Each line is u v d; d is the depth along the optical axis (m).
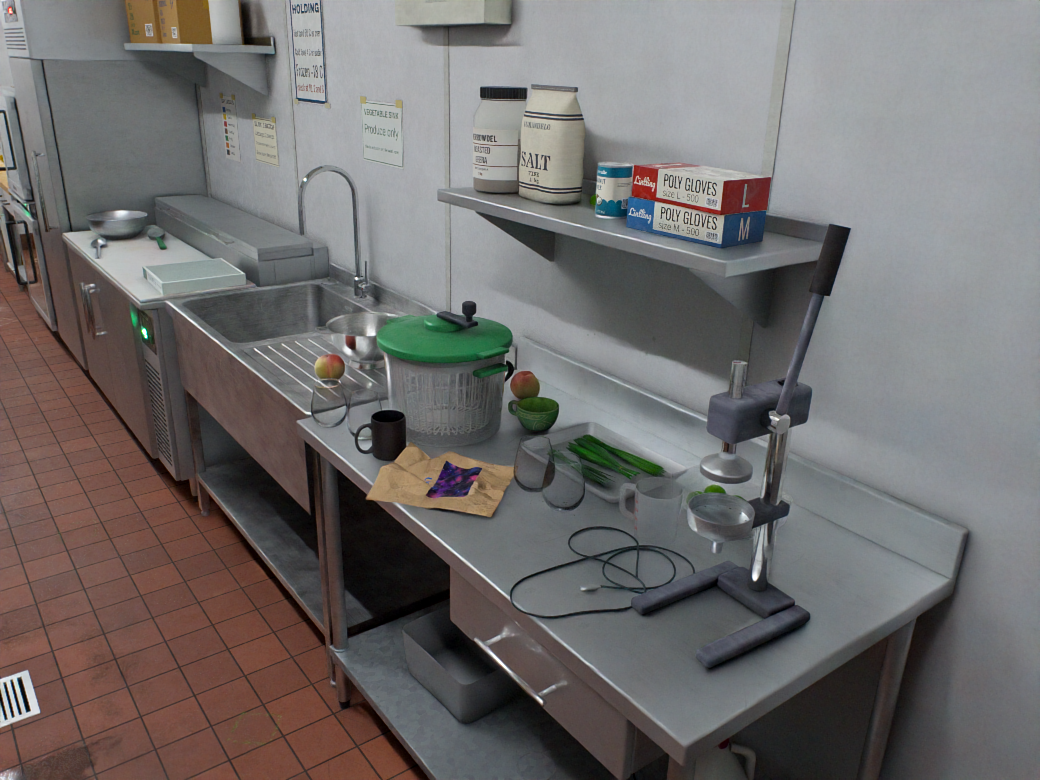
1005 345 1.410
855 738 1.830
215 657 2.677
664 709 1.225
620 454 1.986
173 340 3.268
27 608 2.889
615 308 2.170
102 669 2.614
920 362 1.536
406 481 1.826
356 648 2.409
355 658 2.370
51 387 4.762
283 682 2.577
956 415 1.502
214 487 3.298
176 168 4.538
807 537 1.677
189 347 3.034
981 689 1.570
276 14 3.470
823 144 1.604
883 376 1.601
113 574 3.086
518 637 1.484
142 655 2.678
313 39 3.237
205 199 4.434
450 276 2.788
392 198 2.998
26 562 3.146
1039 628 1.461
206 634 2.781
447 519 1.713
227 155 4.287
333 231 3.453
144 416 3.585
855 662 1.789
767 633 1.358
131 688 2.539
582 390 2.308
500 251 2.530
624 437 2.041
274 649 2.718
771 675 1.298
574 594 1.483
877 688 1.665
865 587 1.521
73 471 3.827
